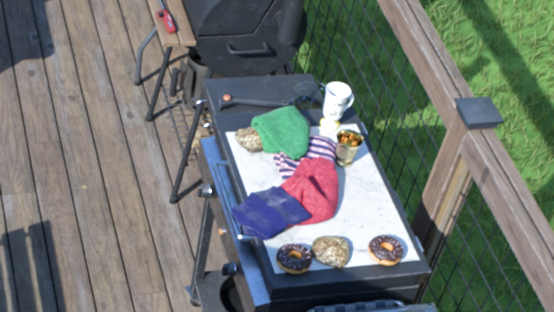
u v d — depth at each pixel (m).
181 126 4.503
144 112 4.855
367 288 3.086
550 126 5.774
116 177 4.564
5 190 4.440
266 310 3.083
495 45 6.168
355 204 3.235
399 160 5.462
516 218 2.974
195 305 4.126
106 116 4.808
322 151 3.321
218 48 3.894
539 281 2.891
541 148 5.658
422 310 3.060
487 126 3.193
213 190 3.387
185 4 3.980
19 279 4.141
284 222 3.090
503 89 5.939
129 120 4.808
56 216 4.377
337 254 3.049
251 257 3.161
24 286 4.121
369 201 3.250
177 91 4.476
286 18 3.746
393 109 5.695
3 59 4.984
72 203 4.435
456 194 3.368
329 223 3.170
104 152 4.655
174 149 4.718
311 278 3.022
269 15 3.827
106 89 4.928
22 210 4.378
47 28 5.172
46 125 4.724
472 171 3.192
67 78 4.948
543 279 2.871
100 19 5.265
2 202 4.433
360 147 3.407
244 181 3.246
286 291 3.012
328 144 3.347
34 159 4.578
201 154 3.492
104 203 4.456
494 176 3.073
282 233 3.122
